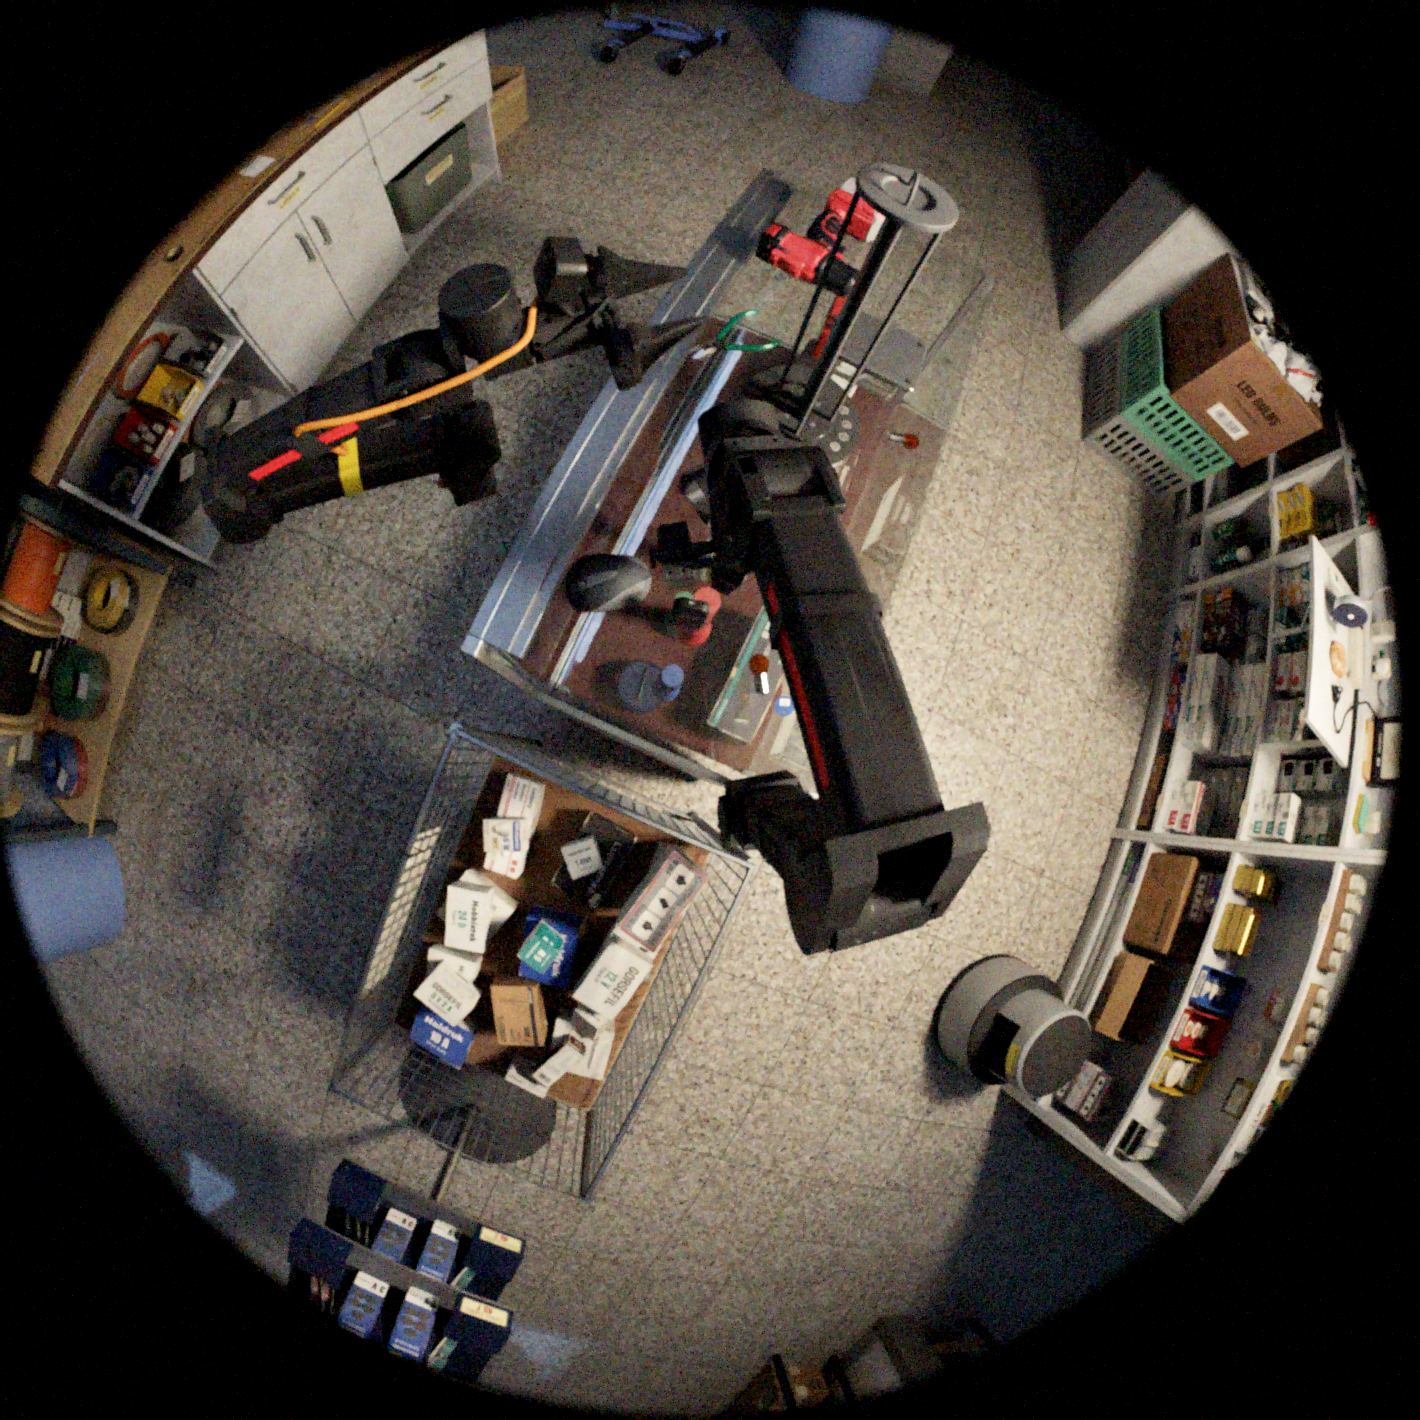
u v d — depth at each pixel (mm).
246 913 1482
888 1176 1619
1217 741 1524
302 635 1574
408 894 899
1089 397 1923
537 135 1806
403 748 1585
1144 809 1697
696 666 1220
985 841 280
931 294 1900
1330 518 1156
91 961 1356
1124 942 1540
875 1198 1608
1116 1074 1431
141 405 1105
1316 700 869
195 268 828
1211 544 1713
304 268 1184
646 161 1836
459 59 1020
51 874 1057
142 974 1394
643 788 1647
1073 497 1883
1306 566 1175
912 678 1751
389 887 1549
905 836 276
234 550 1562
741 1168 1578
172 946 1428
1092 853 1780
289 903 1505
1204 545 1706
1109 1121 1335
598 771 1638
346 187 1098
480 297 388
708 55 1971
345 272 1359
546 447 1693
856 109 2013
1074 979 1638
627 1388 1414
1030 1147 1678
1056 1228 1662
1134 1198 1036
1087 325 1840
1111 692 1834
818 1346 1518
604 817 1108
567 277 388
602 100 1861
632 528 1285
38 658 972
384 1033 1000
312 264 1203
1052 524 1859
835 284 750
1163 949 1342
